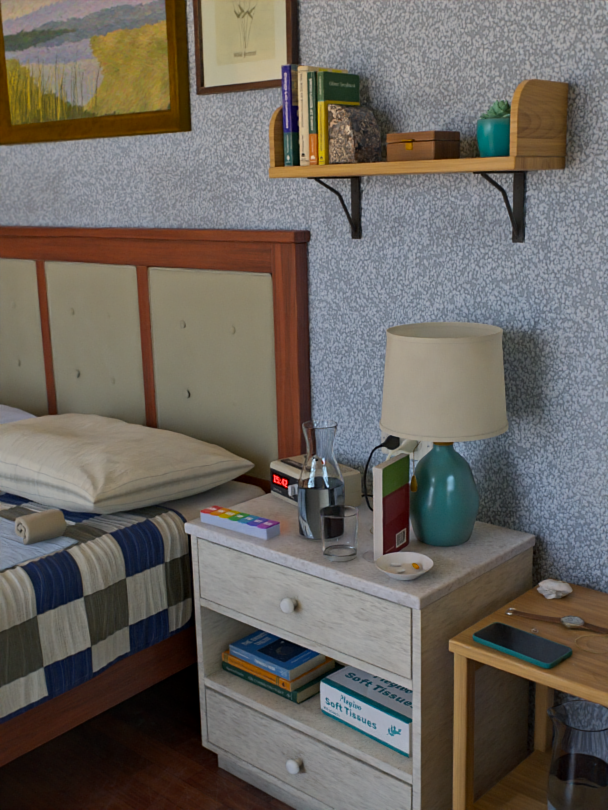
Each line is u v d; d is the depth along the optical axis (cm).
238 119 223.8
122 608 196.5
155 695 245.7
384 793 176.0
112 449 208.9
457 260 190.4
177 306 243.7
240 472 223.2
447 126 186.6
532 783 180.8
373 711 180.2
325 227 211.8
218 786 207.6
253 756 200.1
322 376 220.5
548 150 166.5
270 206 221.9
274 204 221.0
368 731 182.2
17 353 299.8
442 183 189.7
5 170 293.4
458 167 166.4
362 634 172.5
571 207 172.4
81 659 188.7
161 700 243.2
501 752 190.4
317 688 198.8
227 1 217.6
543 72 171.3
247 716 199.1
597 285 171.8
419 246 195.8
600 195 168.3
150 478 204.8
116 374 266.1
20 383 301.5
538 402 184.0
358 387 213.7
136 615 199.7
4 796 206.0
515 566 184.6
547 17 169.0
